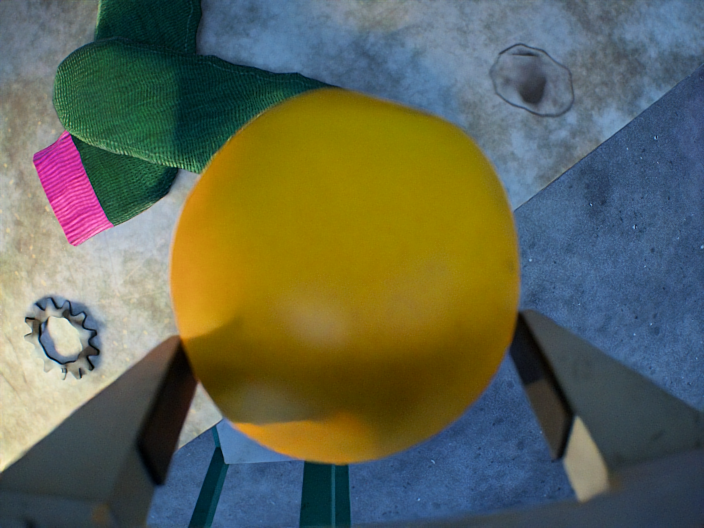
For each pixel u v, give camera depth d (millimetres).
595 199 1201
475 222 76
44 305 318
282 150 76
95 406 85
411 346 72
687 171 1187
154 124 276
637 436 68
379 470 1370
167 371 95
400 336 71
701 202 1209
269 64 286
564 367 86
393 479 1380
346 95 84
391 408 75
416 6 280
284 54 285
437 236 73
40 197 300
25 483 67
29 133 289
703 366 1335
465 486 1396
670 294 1271
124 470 71
